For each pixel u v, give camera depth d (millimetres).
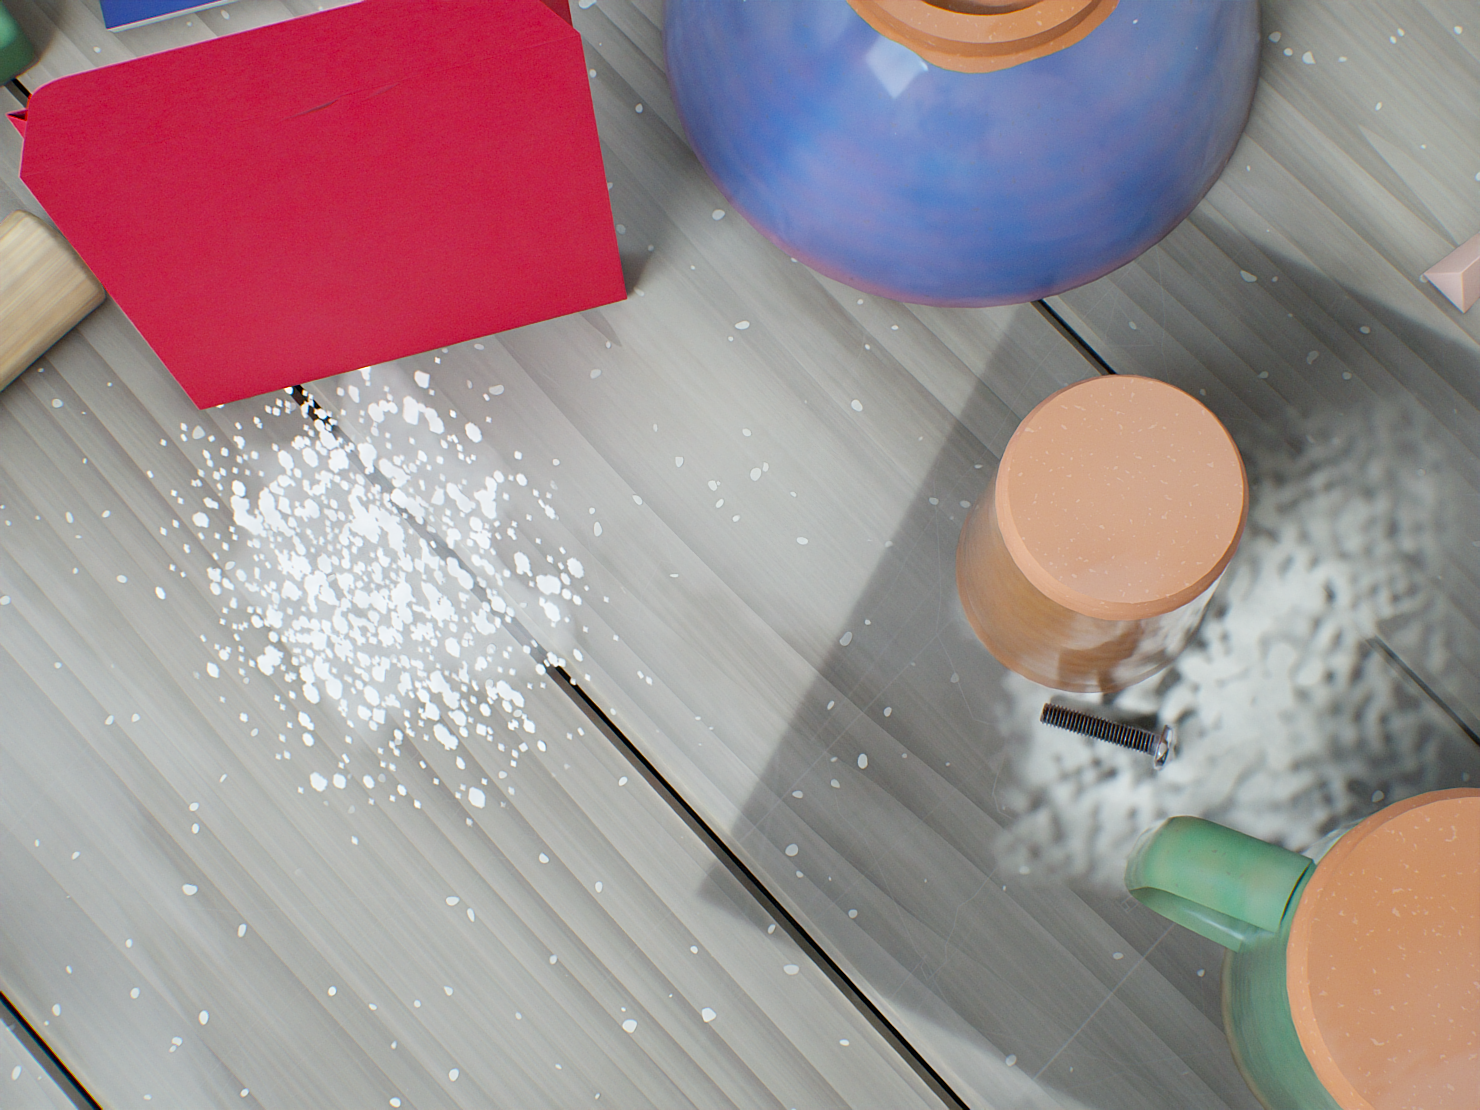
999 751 713
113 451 733
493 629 720
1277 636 717
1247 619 718
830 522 726
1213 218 742
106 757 716
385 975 703
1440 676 716
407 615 721
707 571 724
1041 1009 700
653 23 756
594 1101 696
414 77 563
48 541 728
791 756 714
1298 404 731
